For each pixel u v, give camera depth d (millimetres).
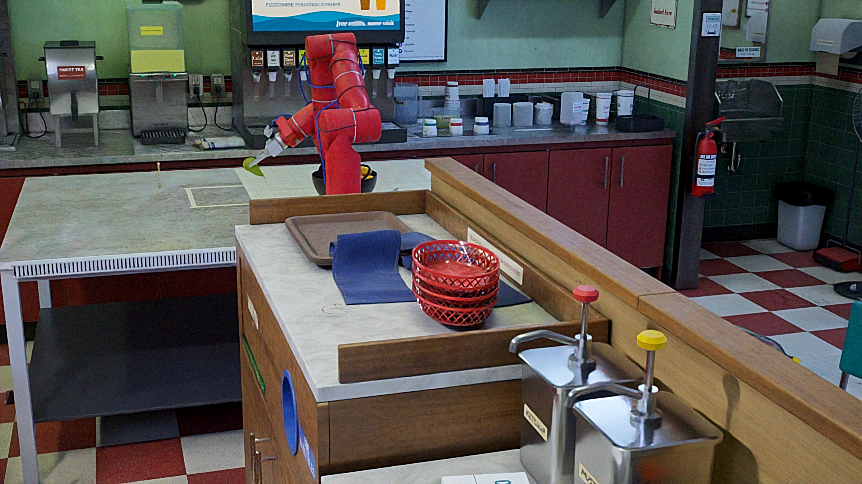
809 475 1383
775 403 1444
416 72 5678
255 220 2784
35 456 3457
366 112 3533
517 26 5784
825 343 4888
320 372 1823
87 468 3635
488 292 2051
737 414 1536
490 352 1846
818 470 1364
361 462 1828
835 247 6204
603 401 1591
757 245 6519
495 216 2450
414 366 1807
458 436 1874
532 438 1763
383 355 1783
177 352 4067
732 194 6522
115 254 3339
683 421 1526
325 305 2166
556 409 1661
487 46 5763
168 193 4174
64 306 4570
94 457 3714
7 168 4476
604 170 5373
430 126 5174
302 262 2461
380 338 1986
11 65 4893
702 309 1692
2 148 4654
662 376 1743
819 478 1363
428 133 5181
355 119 3507
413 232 2598
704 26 5204
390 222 2744
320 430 1786
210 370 3898
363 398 1794
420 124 5526
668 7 5477
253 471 2433
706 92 5339
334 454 1808
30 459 3454
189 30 5259
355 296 2210
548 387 1661
